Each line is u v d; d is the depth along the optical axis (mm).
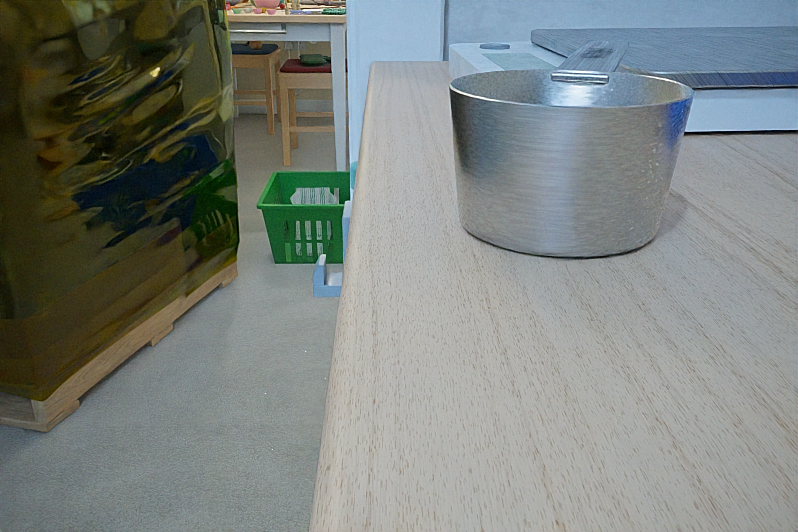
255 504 1419
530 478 93
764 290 146
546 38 375
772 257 162
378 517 86
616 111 144
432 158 242
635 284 148
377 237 173
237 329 2085
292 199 2649
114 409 1715
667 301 141
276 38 3031
